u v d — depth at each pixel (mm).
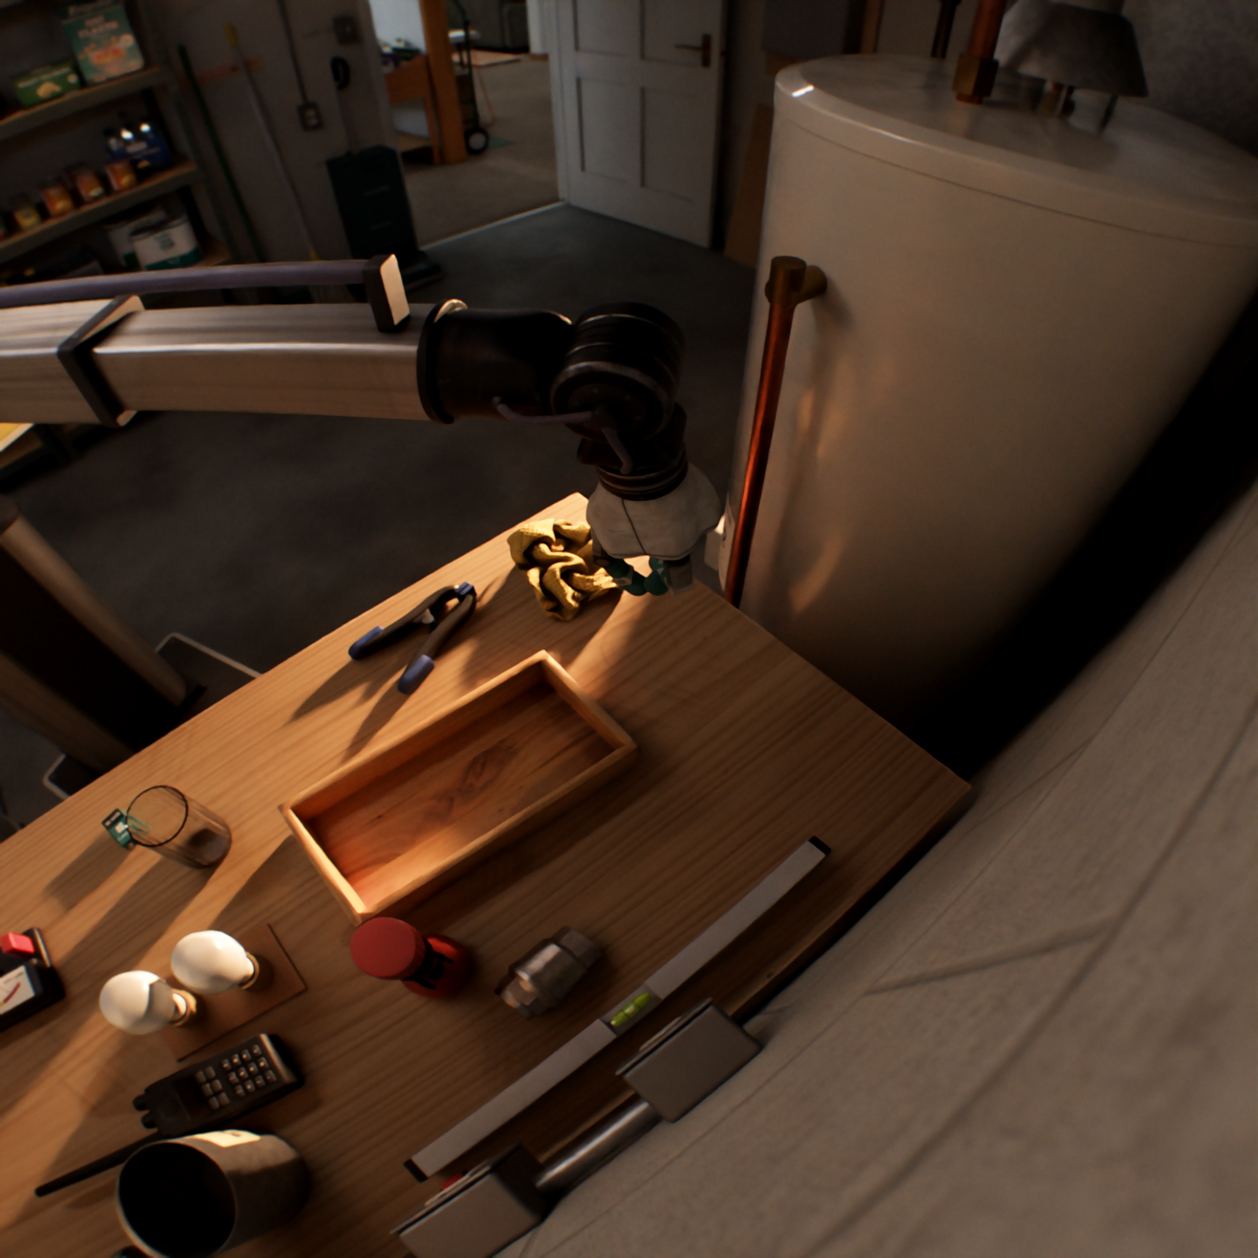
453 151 4046
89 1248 418
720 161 2951
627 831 687
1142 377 553
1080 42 446
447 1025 573
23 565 987
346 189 2554
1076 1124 79
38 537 1020
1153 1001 92
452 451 2311
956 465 673
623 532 507
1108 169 428
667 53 2529
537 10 5845
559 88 3043
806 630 1011
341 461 2296
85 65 1529
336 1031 565
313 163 2565
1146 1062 79
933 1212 84
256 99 2157
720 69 2448
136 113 1968
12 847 651
